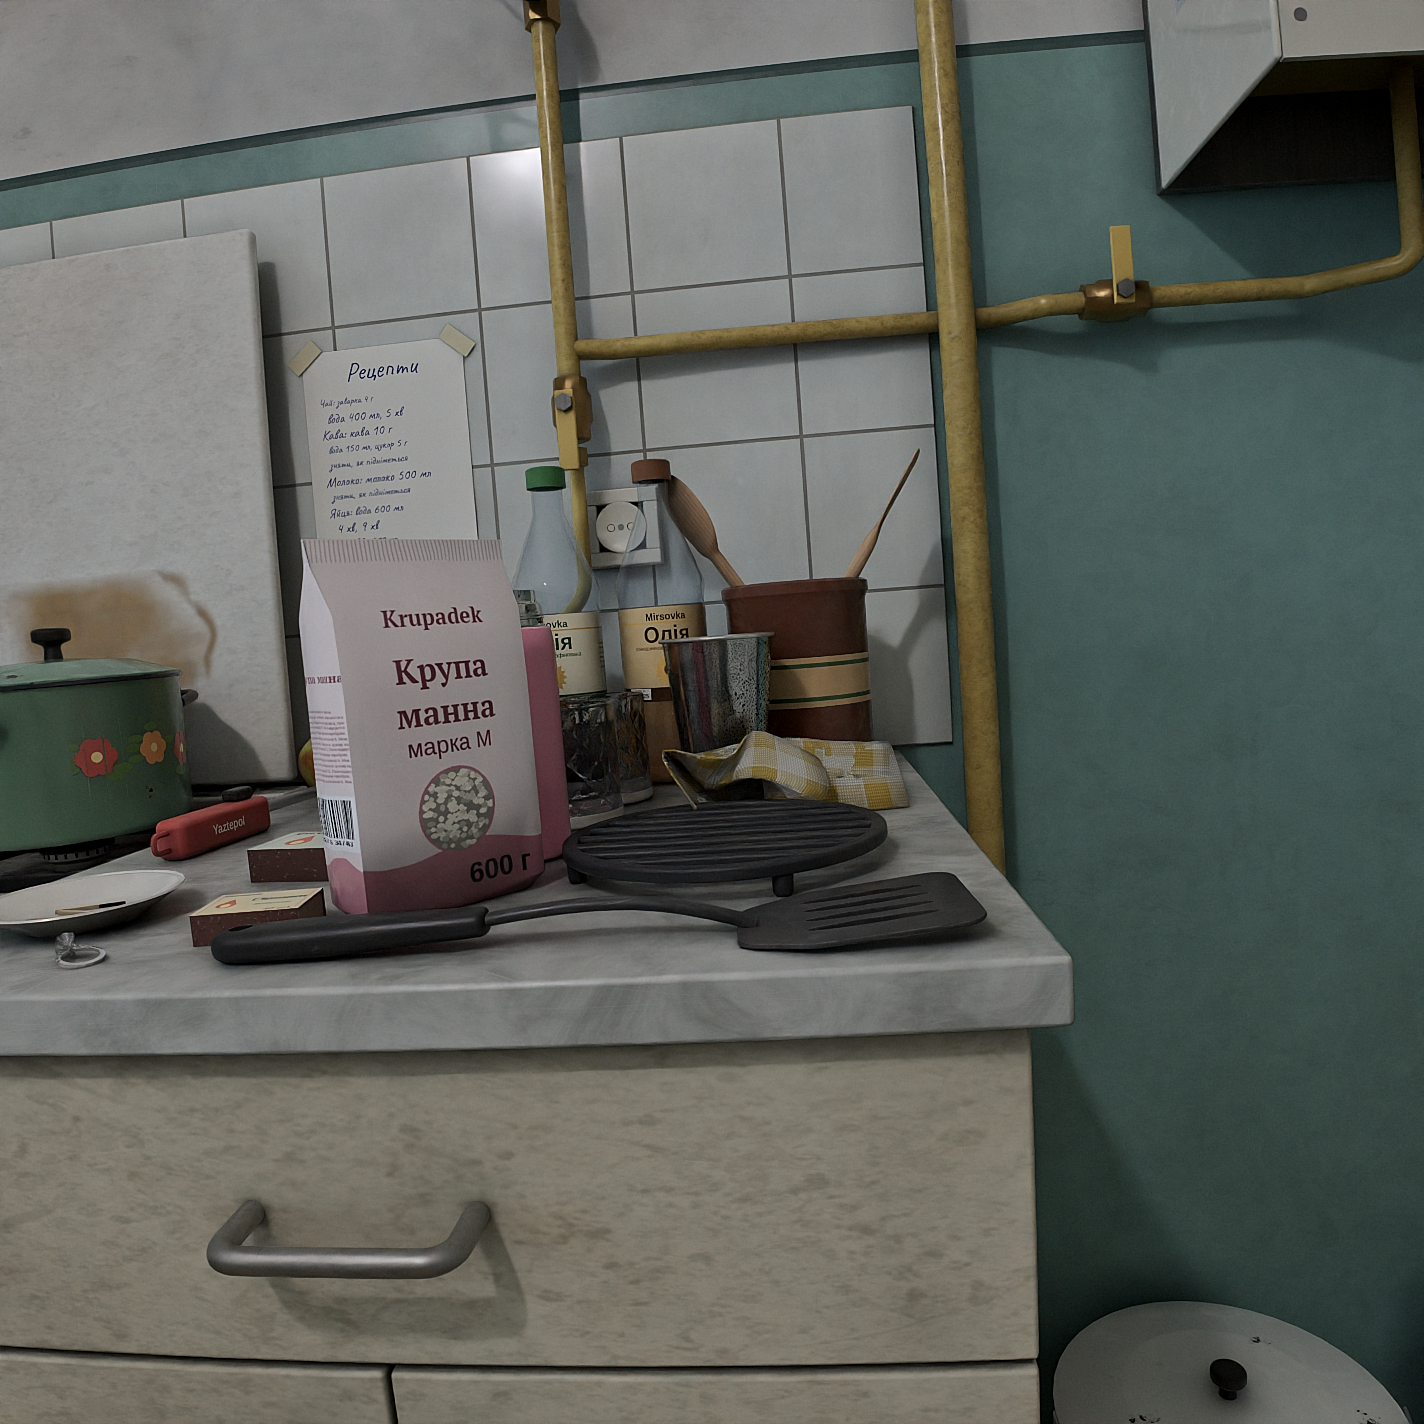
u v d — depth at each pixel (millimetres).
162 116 953
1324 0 646
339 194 942
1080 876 947
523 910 418
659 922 442
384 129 937
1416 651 902
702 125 913
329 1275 365
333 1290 409
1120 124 882
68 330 930
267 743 934
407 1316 407
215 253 913
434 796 472
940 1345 389
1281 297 845
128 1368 422
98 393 930
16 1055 399
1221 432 900
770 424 929
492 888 499
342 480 966
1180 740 928
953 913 389
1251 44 683
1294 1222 960
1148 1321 919
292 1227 408
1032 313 866
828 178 905
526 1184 397
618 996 374
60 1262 419
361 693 451
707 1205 391
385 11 927
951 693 942
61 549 942
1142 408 904
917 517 926
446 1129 398
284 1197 407
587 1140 393
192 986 395
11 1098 414
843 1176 386
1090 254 895
